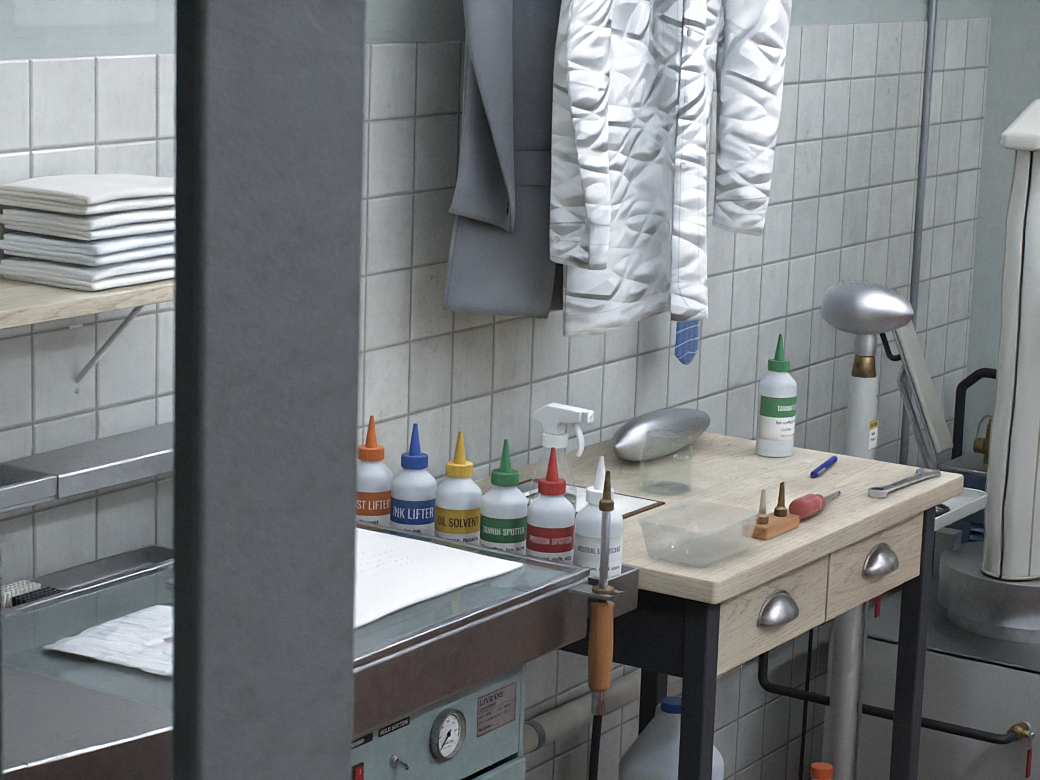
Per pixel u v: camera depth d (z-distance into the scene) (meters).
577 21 3.196
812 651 4.874
